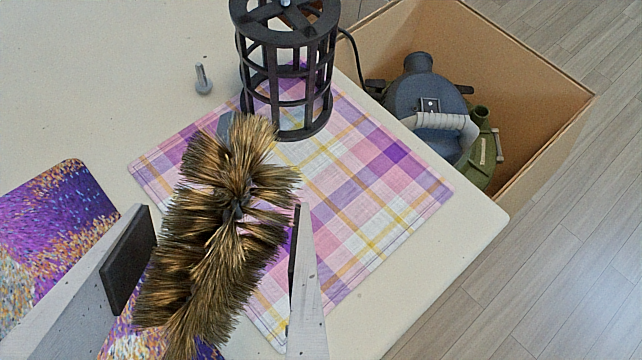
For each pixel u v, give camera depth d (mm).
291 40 375
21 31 559
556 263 1109
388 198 472
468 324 1024
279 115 469
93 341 111
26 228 432
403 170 490
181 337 137
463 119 772
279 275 425
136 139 492
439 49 1015
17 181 459
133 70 538
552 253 1121
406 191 477
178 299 143
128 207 452
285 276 425
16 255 419
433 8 957
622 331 1036
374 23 872
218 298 126
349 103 530
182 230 119
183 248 134
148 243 141
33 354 88
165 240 131
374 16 871
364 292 424
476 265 1094
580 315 1049
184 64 547
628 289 1086
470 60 965
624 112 1360
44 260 418
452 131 849
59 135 488
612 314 1054
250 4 605
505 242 1128
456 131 850
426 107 864
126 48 555
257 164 121
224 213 123
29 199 447
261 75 532
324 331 92
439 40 999
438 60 1038
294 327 93
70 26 567
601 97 1384
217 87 533
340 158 492
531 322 1034
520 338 1015
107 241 122
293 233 127
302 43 375
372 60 984
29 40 552
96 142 487
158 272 138
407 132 517
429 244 452
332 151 496
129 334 391
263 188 127
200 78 505
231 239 111
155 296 139
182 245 129
